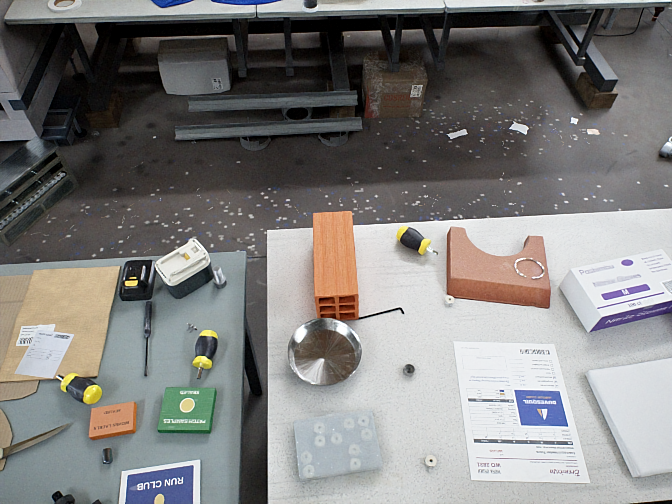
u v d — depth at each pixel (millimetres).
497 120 2904
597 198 2551
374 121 2881
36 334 1175
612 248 1263
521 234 1285
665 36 3473
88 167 2621
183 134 2690
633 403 1005
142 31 2998
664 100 3043
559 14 3133
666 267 1143
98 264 1305
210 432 1051
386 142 2776
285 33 2522
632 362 1079
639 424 980
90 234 2358
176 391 1084
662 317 1147
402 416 1001
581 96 3042
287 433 978
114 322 1206
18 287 1256
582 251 1256
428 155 2719
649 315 1132
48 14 2085
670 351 1096
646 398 1011
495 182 2606
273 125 2705
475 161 2697
